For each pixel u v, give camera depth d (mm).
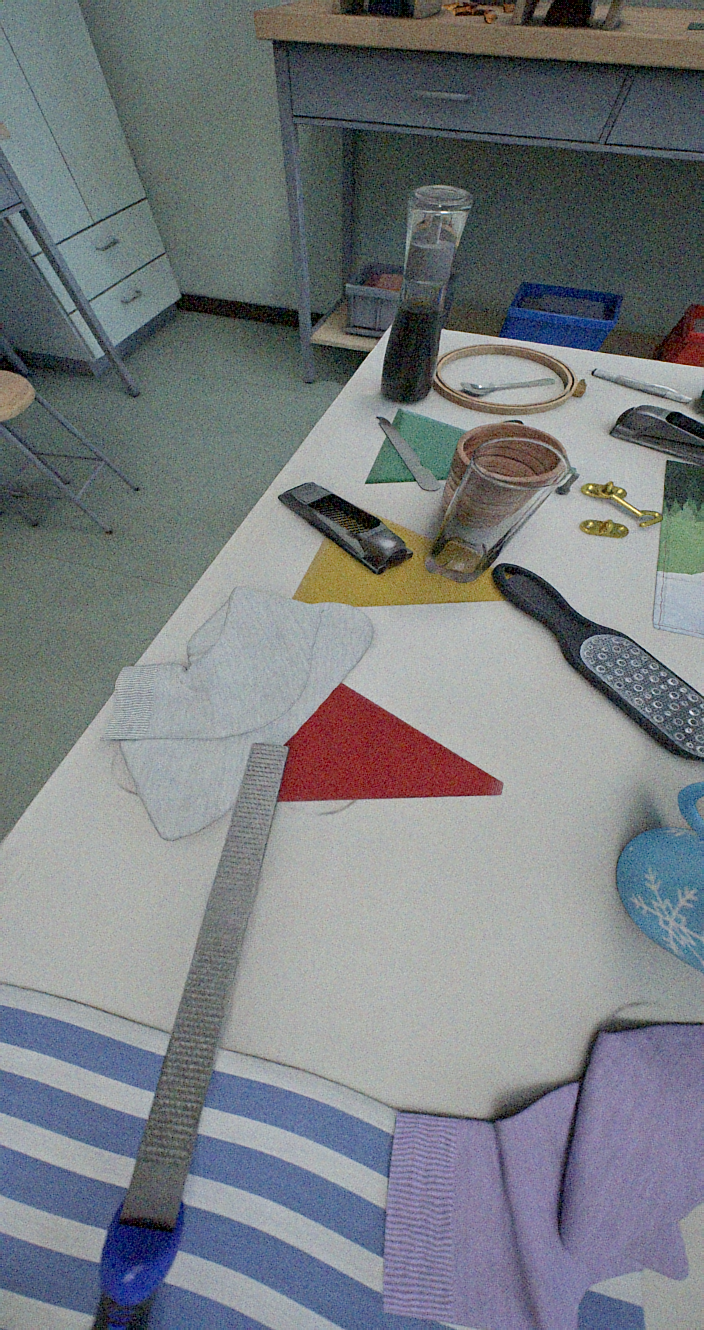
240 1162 169
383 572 319
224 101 1257
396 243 1488
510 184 1267
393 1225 160
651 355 1458
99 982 198
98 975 199
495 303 1590
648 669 270
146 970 200
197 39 1153
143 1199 151
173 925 209
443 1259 157
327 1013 193
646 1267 157
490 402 416
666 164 1148
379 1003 195
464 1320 150
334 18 802
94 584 1178
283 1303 153
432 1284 154
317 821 233
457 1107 179
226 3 1082
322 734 257
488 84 842
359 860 224
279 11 822
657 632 297
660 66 760
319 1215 163
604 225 1300
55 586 1173
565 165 1199
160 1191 152
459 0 949
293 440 1500
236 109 1266
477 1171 167
